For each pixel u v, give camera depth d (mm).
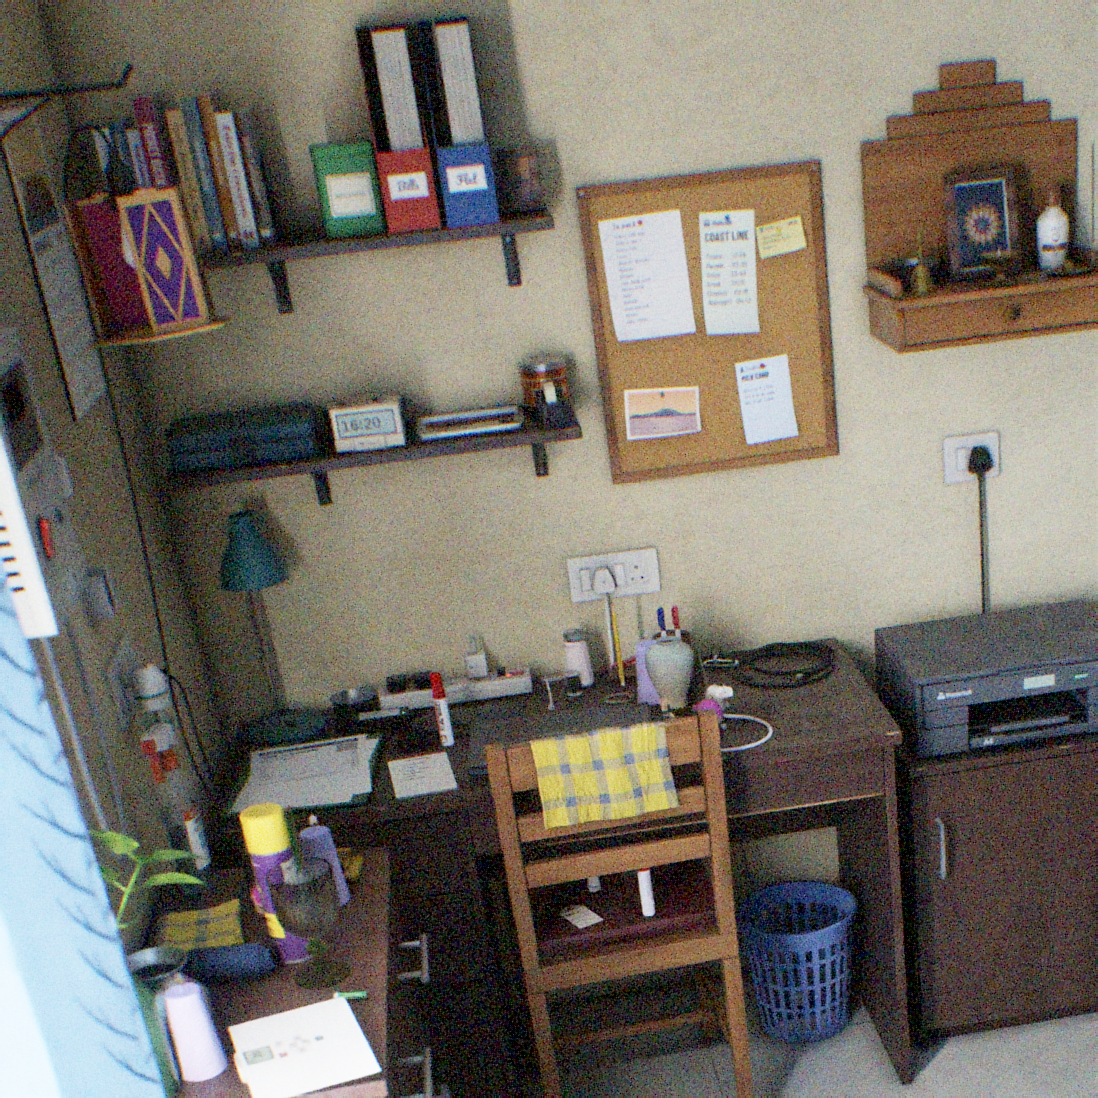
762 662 3495
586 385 3321
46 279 2583
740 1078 3348
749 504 3478
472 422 3226
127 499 2949
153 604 3025
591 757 2946
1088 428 3520
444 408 3298
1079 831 3416
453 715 3362
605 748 2942
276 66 2993
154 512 3175
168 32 2944
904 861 3468
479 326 3241
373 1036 2229
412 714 3356
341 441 3081
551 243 3195
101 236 2439
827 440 3432
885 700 3521
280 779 3140
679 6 3051
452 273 3191
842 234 3271
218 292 3142
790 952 3550
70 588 2000
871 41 3127
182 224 2364
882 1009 3584
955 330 3170
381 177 2880
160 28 2939
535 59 3053
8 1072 1332
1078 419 3508
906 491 3518
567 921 3232
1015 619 3490
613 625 3389
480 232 2940
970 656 3325
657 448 3388
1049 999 3587
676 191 3180
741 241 3237
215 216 2904
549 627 3527
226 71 2984
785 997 3823
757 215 3221
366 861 2703
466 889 3158
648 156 3154
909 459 3489
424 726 3350
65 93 2310
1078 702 3368
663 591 3531
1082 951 3546
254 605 3319
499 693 3443
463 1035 3285
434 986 3235
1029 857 3424
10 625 1438
